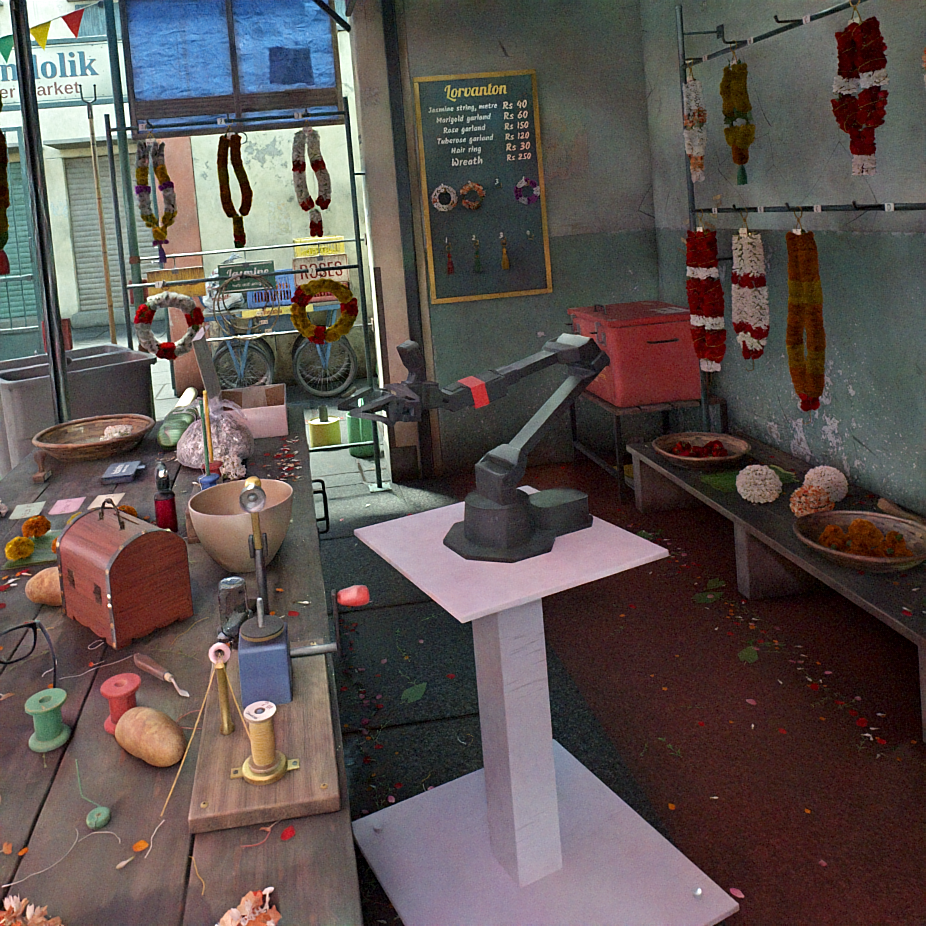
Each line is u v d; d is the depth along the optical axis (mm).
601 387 3617
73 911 726
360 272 3824
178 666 1117
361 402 4533
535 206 3946
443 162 3892
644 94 3993
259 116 4115
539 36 3928
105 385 2767
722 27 3267
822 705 2024
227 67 4091
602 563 1435
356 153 6444
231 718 958
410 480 3954
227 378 5812
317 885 731
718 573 2752
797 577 2566
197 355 2244
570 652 2354
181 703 1029
